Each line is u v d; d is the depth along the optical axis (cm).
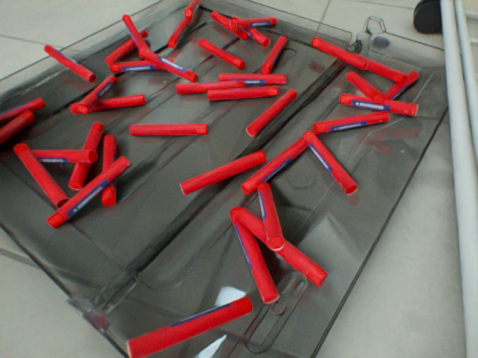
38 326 24.6
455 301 25.6
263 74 42.1
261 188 29.9
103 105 38.8
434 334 24.1
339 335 24.1
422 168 34.3
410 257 28.0
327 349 23.5
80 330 24.4
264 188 29.8
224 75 42.0
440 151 35.8
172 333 20.4
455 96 24.5
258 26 49.9
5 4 59.9
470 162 20.3
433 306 25.4
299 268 24.3
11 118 37.7
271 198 28.3
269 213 25.9
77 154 31.7
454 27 31.1
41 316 25.0
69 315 25.1
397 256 28.0
